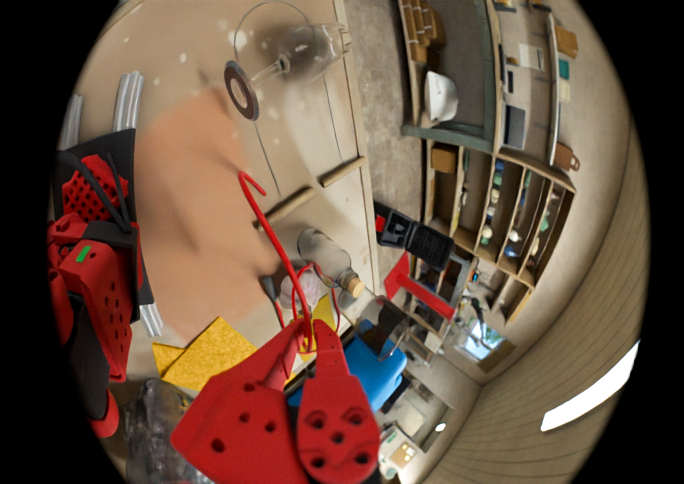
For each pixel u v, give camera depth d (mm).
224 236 153
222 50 86
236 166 141
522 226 1324
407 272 2539
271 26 103
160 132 76
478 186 1658
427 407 4654
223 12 64
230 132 125
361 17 794
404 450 2285
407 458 2129
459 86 1288
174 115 81
